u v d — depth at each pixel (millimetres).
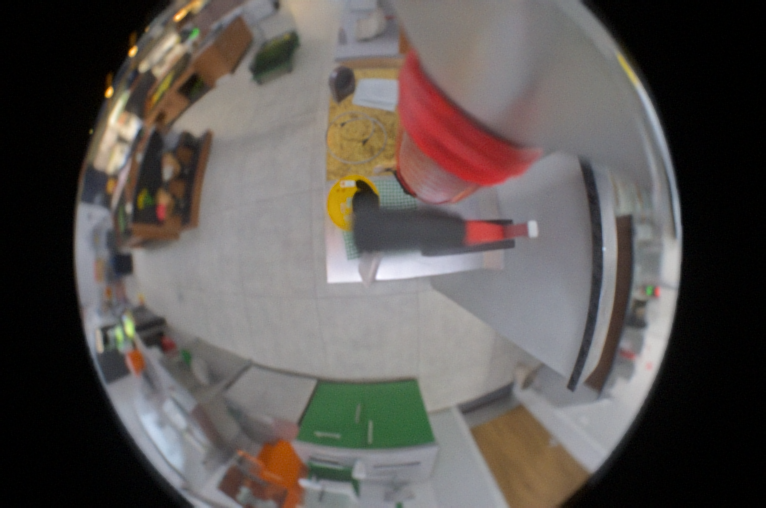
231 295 1349
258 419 690
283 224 1369
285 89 1414
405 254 90
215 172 1387
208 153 1391
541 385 988
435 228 94
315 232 1367
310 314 1349
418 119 125
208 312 1341
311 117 1399
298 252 1363
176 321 1328
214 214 1373
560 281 237
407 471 507
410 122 148
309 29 1466
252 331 1340
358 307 1352
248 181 1381
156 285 1339
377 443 631
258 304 1349
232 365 1129
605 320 111
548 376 1040
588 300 149
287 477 374
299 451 530
